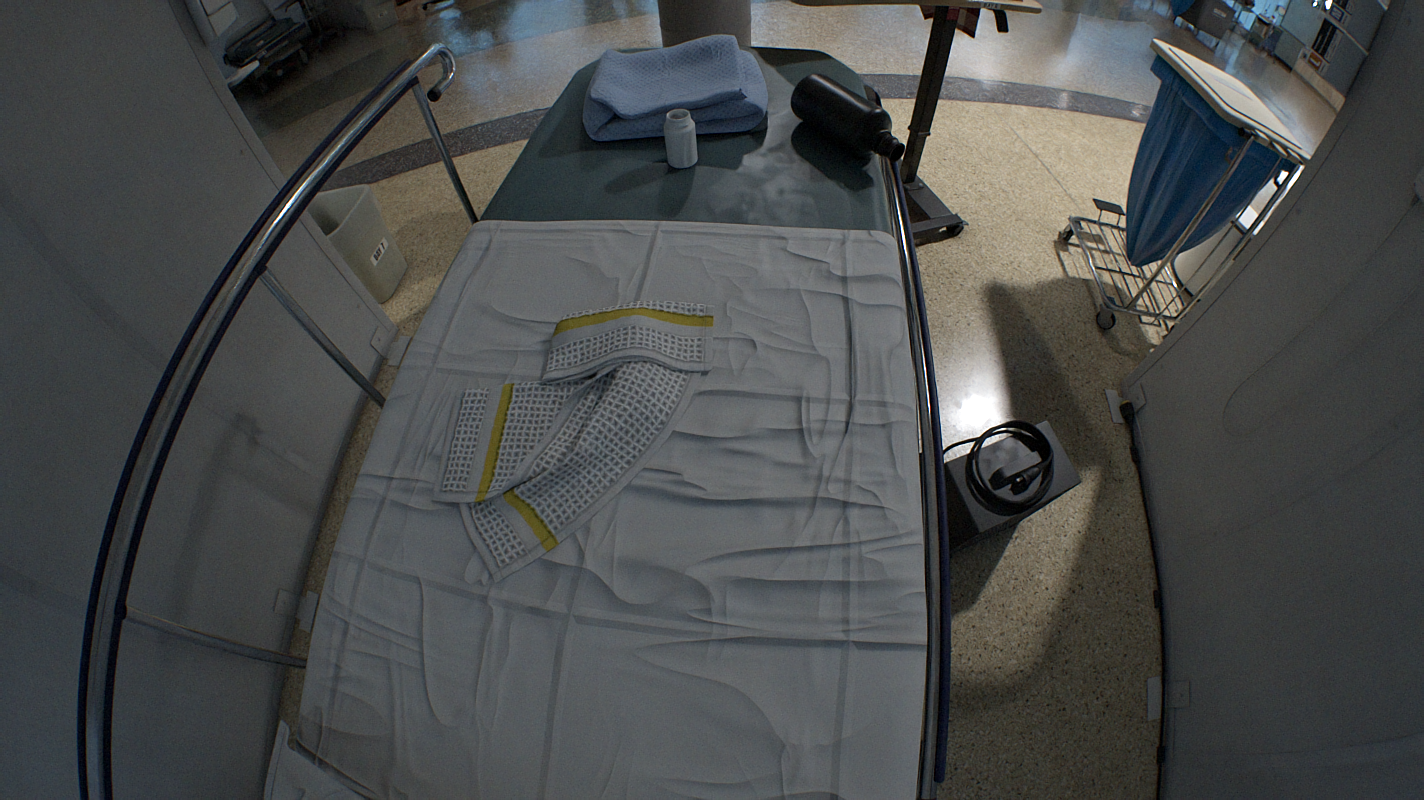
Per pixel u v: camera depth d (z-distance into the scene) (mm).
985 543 1155
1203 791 612
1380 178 336
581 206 710
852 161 747
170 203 623
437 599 434
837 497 480
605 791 349
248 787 712
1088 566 1097
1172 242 1217
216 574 807
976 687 982
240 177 811
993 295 1550
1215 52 3964
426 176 2037
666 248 652
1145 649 963
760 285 614
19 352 281
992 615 1064
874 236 650
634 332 545
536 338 587
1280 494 669
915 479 492
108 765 128
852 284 611
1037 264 1624
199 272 748
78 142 328
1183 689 829
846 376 547
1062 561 1112
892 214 953
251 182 850
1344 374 504
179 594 679
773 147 769
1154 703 881
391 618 422
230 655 800
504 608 432
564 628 424
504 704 387
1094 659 975
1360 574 397
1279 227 667
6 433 250
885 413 521
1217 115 769
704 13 1990
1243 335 823
